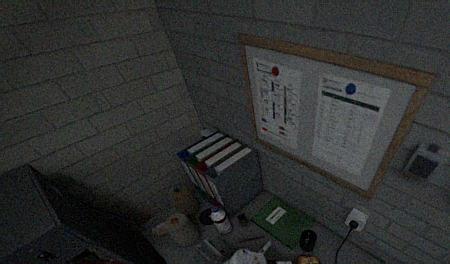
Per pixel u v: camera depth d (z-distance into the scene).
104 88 0.779
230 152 0.986
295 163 0.885
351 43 0.452
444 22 0.339
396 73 0.422
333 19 0.442
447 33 0.346
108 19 0.691
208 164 0.927
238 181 0.996
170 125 1.072
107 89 0.788
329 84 0.539
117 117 0.863
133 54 0.797
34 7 0.558
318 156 0.750
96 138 0.839
